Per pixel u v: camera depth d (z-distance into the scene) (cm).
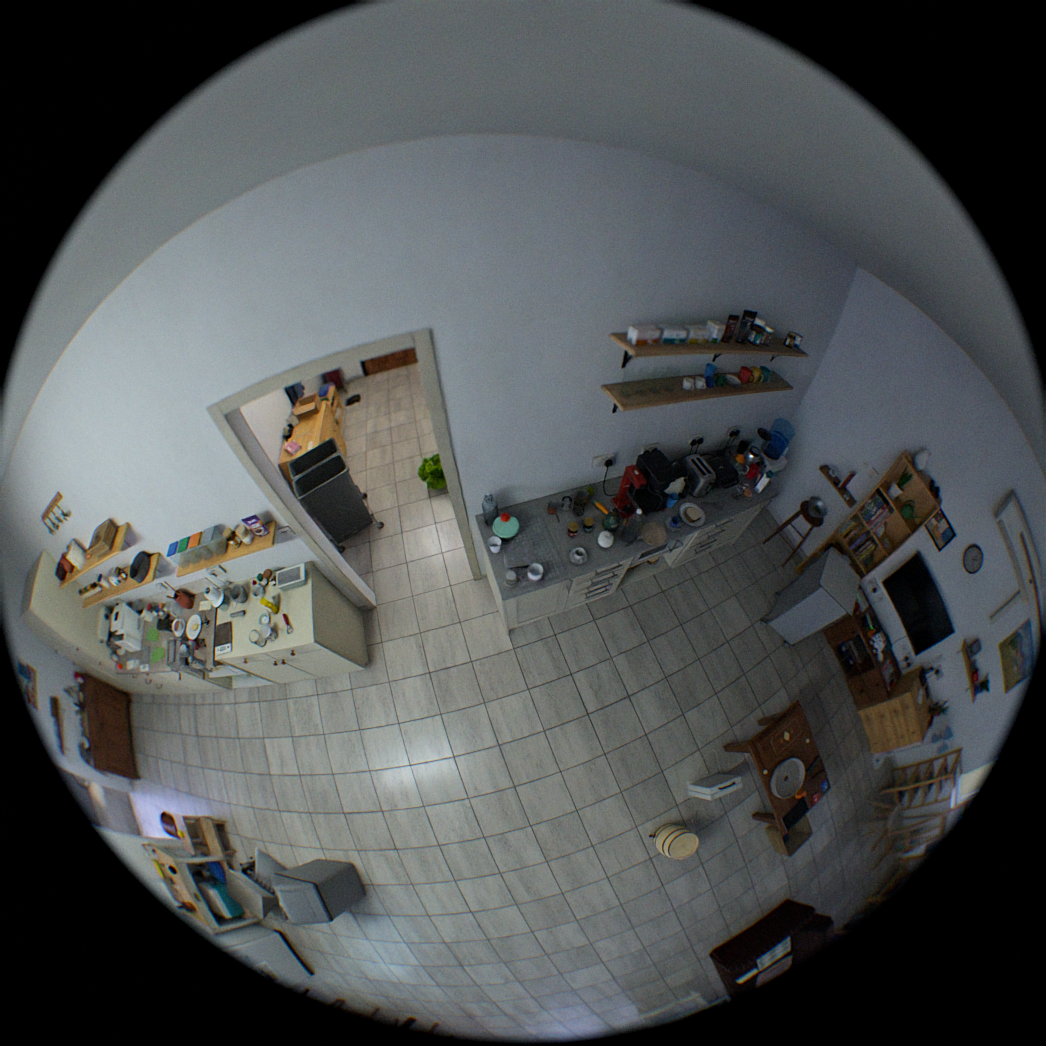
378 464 369.9
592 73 16.6
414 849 143.4
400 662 237.3
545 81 21.3
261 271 68.9
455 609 266.9
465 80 19.7
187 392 83.2
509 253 99.7
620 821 160.1
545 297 118.6
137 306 43.4
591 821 162.1
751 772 167.6
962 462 83.0
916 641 128.3
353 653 212.1
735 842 129.1
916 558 137.0
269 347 91.6
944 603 104.6
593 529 207.2
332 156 47.5
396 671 232.6
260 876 82.6
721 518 211.8
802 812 104.0
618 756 193.1
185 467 104.8
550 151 68.6
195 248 46.3
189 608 157.4
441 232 85.9
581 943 83.8
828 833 97.8
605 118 38.9
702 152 48.1
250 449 121.0
